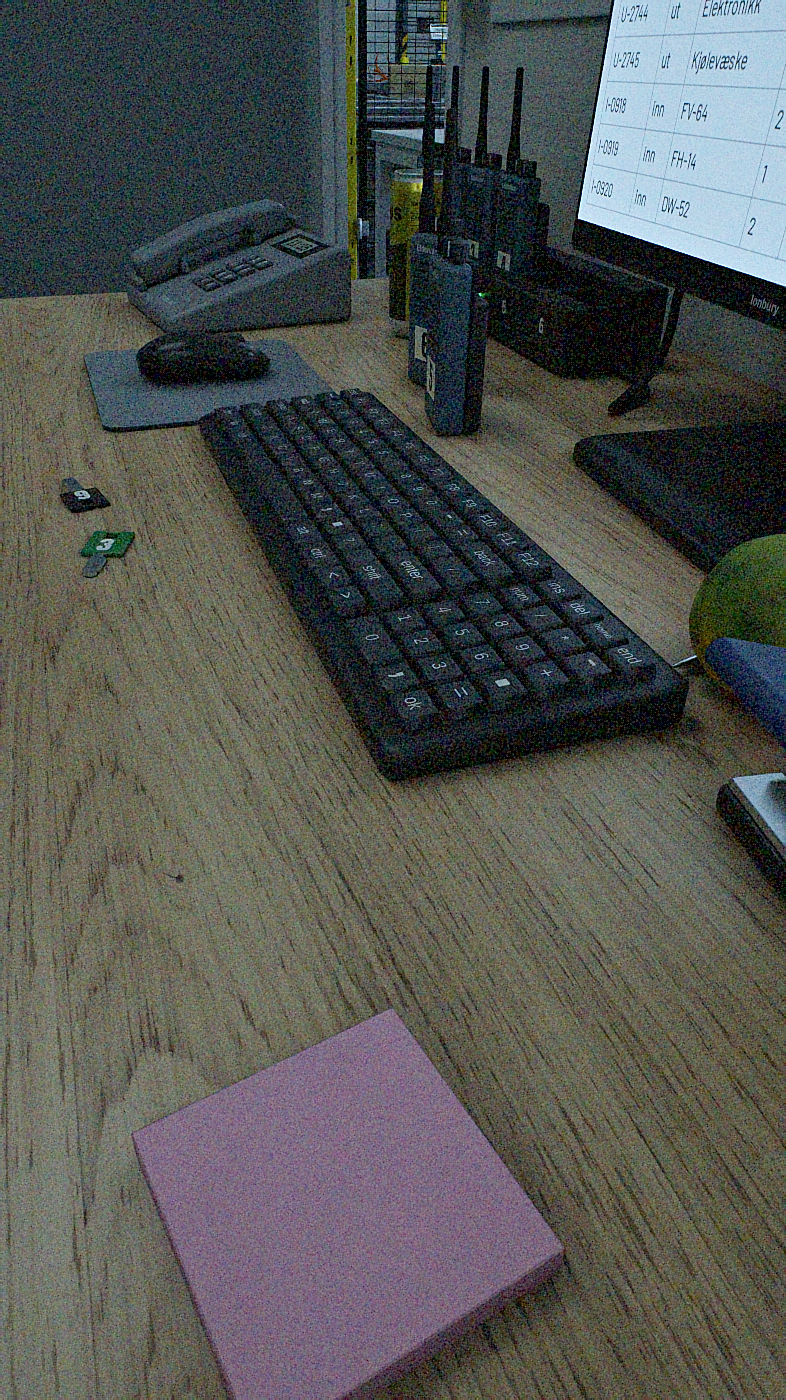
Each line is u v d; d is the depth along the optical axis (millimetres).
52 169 1926
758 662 289
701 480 603
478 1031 273
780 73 508
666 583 509
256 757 380
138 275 1053
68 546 542
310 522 523
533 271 955
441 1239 215
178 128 1956
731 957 296
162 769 373
